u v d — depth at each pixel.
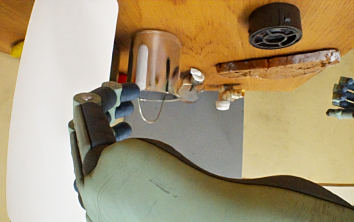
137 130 0.716
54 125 0.121
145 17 0.196
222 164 0.622
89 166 0.056
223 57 0.289
